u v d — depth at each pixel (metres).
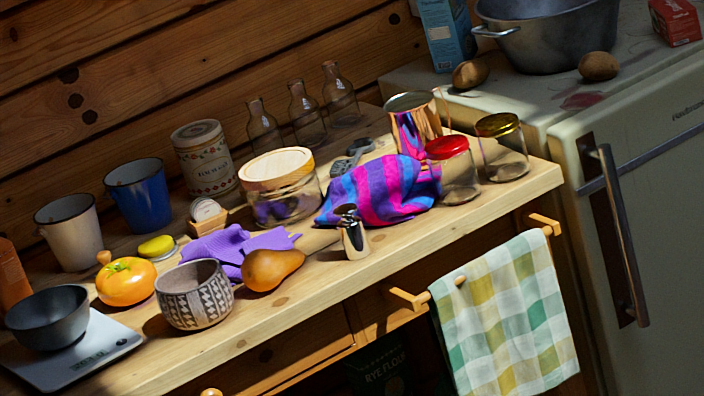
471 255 2.811
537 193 2.784
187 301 2.574
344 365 3.338
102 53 3.080
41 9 2.984
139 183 2.972
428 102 2.887
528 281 2.762
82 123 3.076
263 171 2.877
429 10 3.134
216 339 2.572
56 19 3.003
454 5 3.145
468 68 3.050
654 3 3.033
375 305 2.741
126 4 3.061
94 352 2.602
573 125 2.806
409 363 3.474
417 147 2.908
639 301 2.879
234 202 3.040
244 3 3.177
